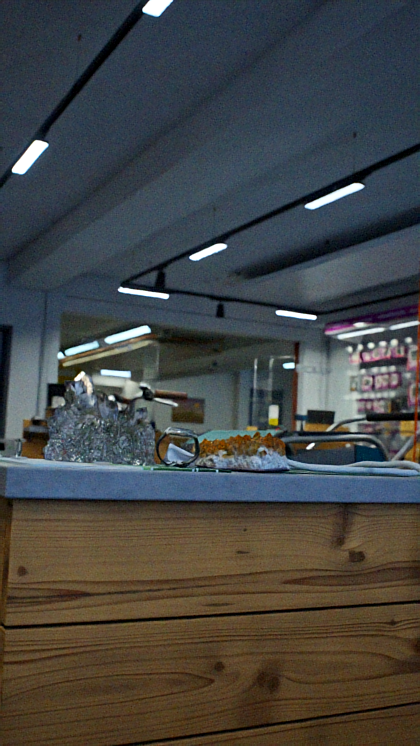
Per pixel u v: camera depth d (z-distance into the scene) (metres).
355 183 4.701
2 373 8.755
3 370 8.723
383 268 7.279
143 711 0.730
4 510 0.711
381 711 0.860
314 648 0.824
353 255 6.861
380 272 7.441
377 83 3.587
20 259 8.197
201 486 0.761
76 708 0.701
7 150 5.358
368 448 2.445
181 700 0.749
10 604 0.680
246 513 0.796
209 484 0.765
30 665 0.684
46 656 0.692
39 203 6.527
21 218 6.989
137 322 9.646
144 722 0.730
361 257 6.917
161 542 0.751
